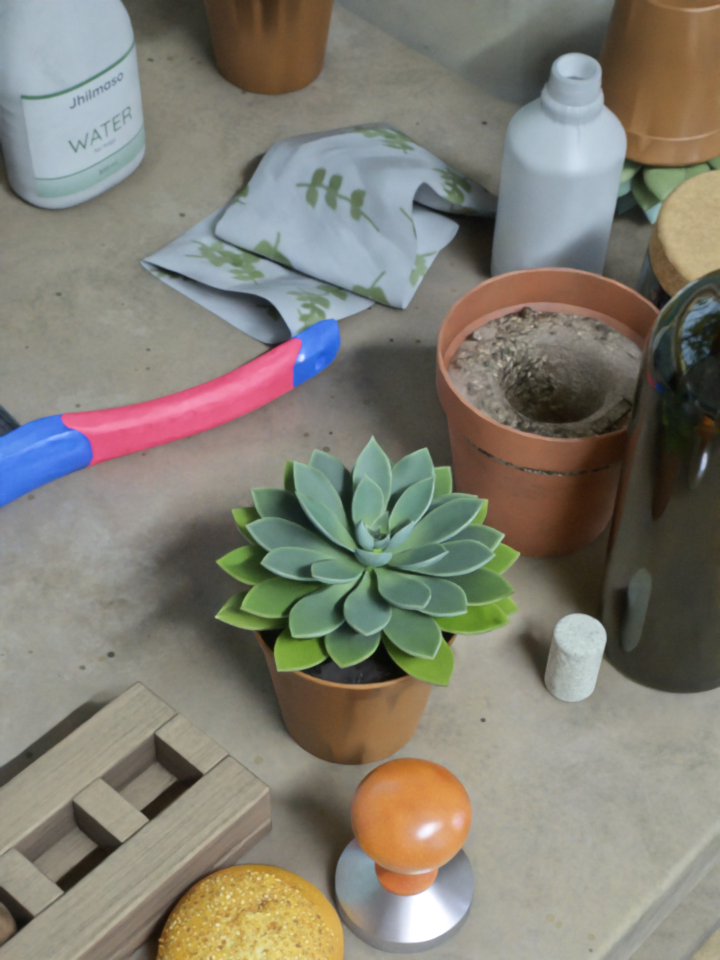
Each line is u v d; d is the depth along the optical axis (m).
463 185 0.935
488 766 0.758
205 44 1.044
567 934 0.713
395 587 0.673
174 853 0.685
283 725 0.766
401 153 0.939
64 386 0.878
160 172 0.976
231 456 0.857
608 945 0.712
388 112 1.017
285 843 0.731
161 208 0.959
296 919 0.673
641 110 0.903
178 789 0.730
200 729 0.720
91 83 0.905
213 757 0.712
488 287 0.793
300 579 0.668
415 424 0.876
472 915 0.715
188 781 0.725
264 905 0.676
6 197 0.957
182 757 0.712
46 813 0.693
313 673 0.699
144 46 1.039
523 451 0.746
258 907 0.675
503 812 0.745
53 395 0.875
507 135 0.868
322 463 0.703
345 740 0.731
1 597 0.799
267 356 0.863
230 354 0.898
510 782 0.754
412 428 0.874
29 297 0.914
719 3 0.864
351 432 0.870
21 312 0.907
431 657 0.660
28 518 0.827
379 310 0.922
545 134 0.852
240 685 0.777
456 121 1.015
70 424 0.826
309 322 0.890
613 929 0.715
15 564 0.811
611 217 0.896
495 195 0.980
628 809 0.749
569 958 0.706
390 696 0.700
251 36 0.983
